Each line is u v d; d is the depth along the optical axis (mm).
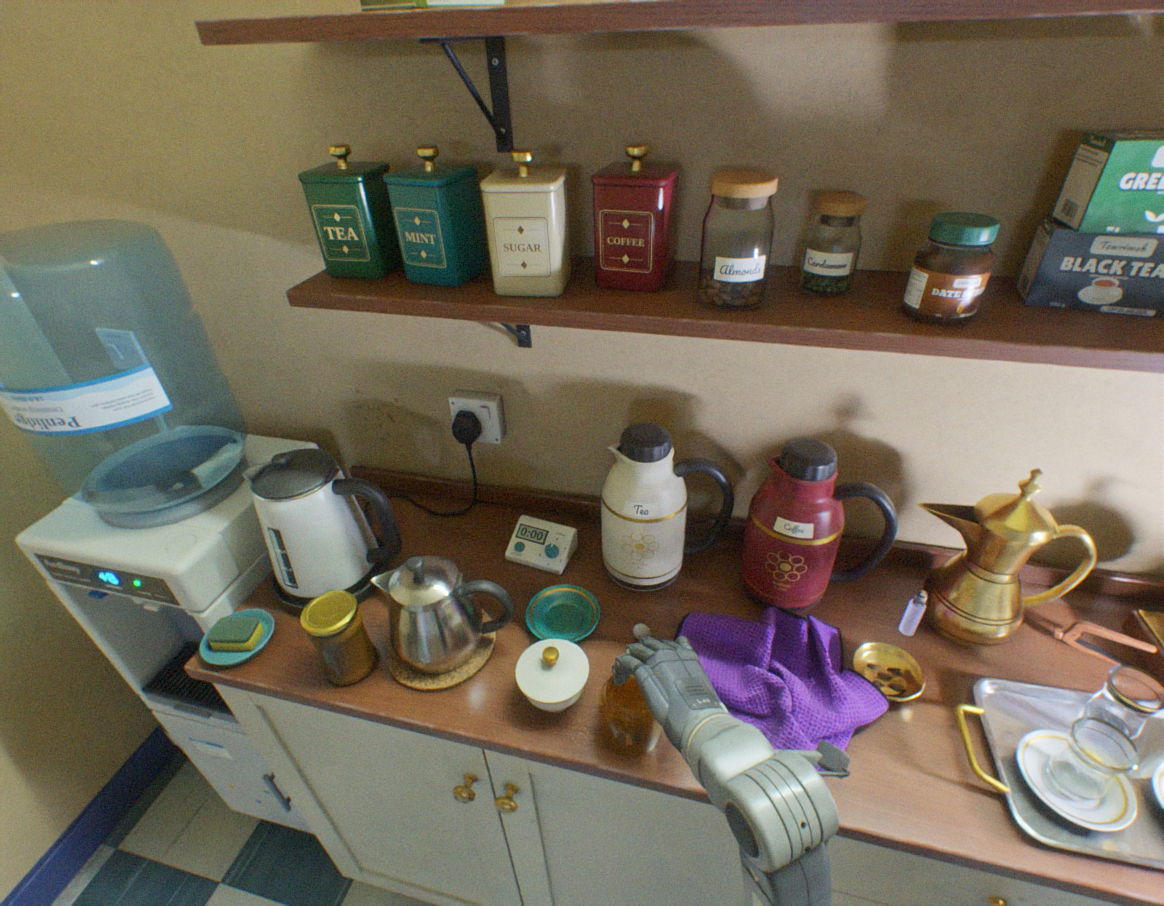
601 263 718
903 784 704
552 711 780
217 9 780
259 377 1143
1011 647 850
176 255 1026
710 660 830
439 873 1183
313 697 821
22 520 1229
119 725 1493
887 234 737
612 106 731
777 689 753
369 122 815
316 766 1019
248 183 914
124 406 813
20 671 1260
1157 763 711
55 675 1330
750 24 494
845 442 914
